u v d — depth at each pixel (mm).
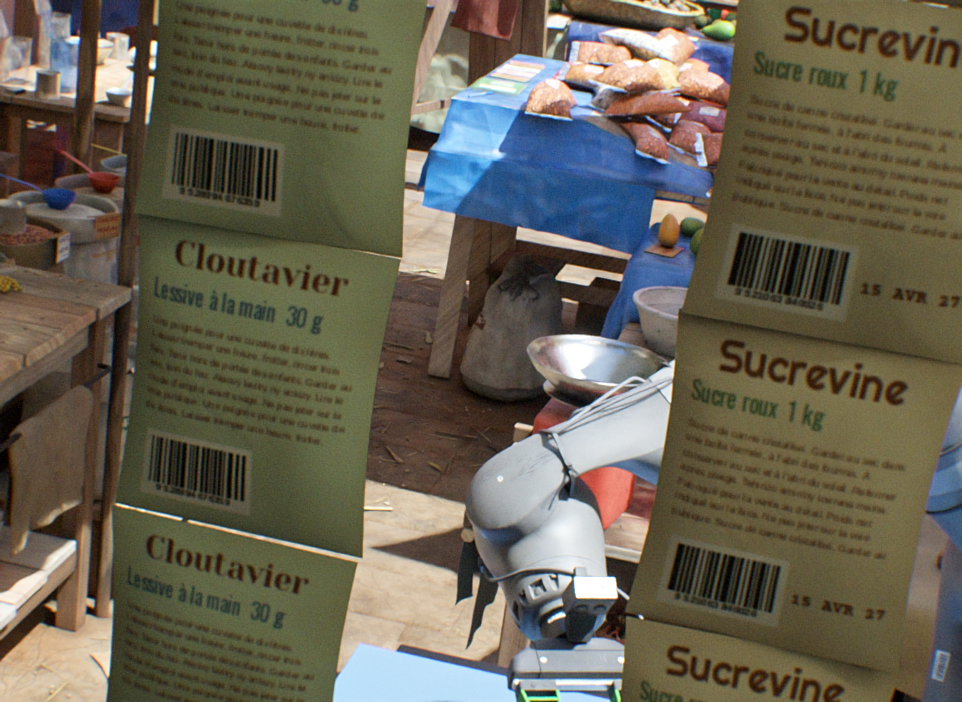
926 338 426
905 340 428
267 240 456
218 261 459
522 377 5643
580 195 5316
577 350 3118
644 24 8770
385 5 430
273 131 442
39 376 3505
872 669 454
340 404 460
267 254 456
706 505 447
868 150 411
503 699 2360
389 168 444
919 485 436
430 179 5398
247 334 459
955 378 428
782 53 411
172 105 446
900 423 432
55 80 5533
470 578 3278
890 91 408
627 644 464
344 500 470
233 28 436
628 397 1815
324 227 451
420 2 431
